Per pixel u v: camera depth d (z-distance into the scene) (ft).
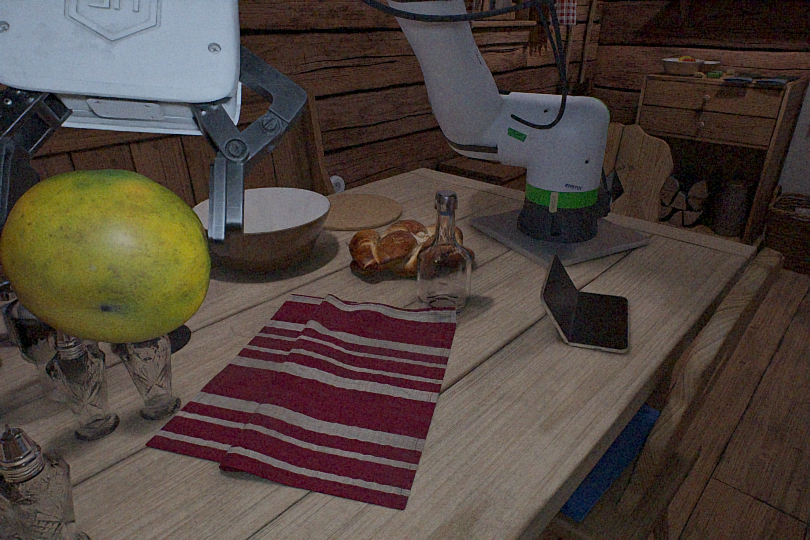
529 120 3.092
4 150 0.725
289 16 5.640
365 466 1.709
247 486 1.642
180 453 1.759
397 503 1.580
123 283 0.665
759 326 7.145
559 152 3.063
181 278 0.711
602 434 1.848
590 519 2.696
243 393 2.035
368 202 3.987
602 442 1.870
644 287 2.825
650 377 2.140
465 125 3.124
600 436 1.838
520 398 2.015
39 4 0.730
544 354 2.274
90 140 4.436
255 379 2.109
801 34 8.707
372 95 6.842
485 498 1.601
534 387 2.074
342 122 6.600
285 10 5.585
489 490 1.628
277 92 0.866
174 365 2.205
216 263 3.098
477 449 1.780
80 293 0.663
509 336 2.400
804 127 8.927
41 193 0.655
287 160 5.946
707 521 4.411
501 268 3.036
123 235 0.651
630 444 3.063
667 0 10.093
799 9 8.627
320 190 6.181
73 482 1.657
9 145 0.751
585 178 3.119
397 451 1.767
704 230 9.577
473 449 1.780
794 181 9.262
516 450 1.776
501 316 2.557
